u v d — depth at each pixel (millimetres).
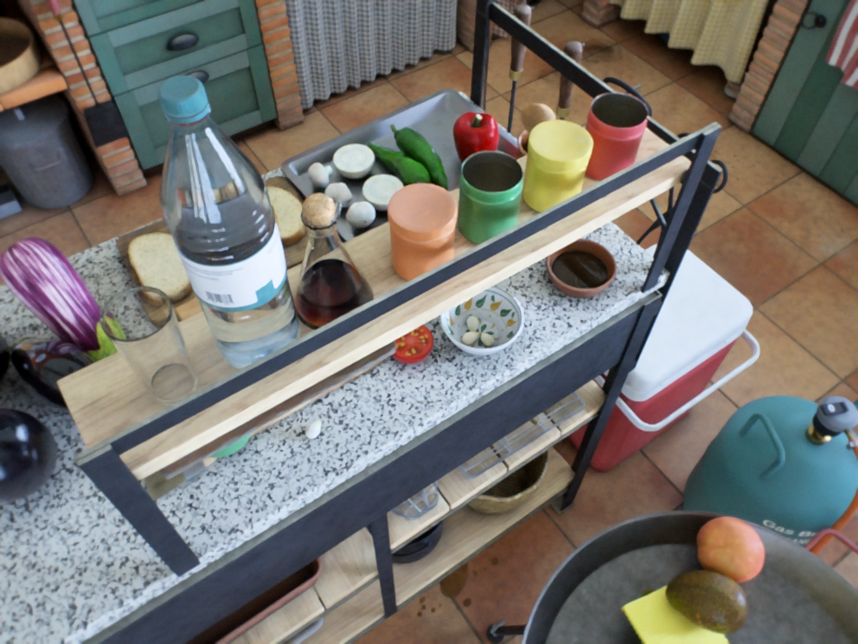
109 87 2213
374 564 1319
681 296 1663
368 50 2750
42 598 842
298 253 1139
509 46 3076
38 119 2269
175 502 914
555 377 1144
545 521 1837
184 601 907
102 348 1000
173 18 2182
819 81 2412
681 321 1620
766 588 980
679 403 1843
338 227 1159
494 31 3063
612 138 869
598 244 1141
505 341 1043
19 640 815
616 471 1921
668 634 908
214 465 944
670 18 2905
